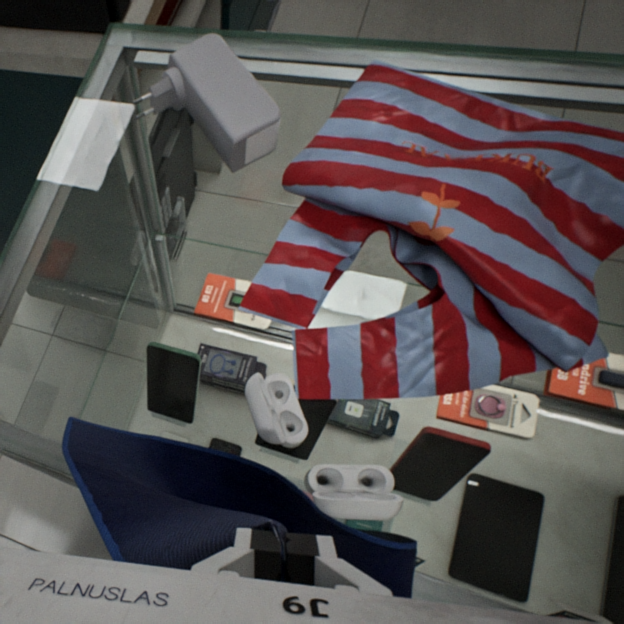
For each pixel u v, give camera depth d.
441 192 0.366
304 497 0.340
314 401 0.613
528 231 0.358
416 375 0.367
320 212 0.439
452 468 0.598
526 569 0.892
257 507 0.374
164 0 0.699
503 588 0.891
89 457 0.359
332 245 0.419
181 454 0.401
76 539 1.342
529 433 0.660
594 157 0.369
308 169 0.426
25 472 1.433
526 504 0.922
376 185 0.386
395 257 0.409
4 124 0.854
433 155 0.406
